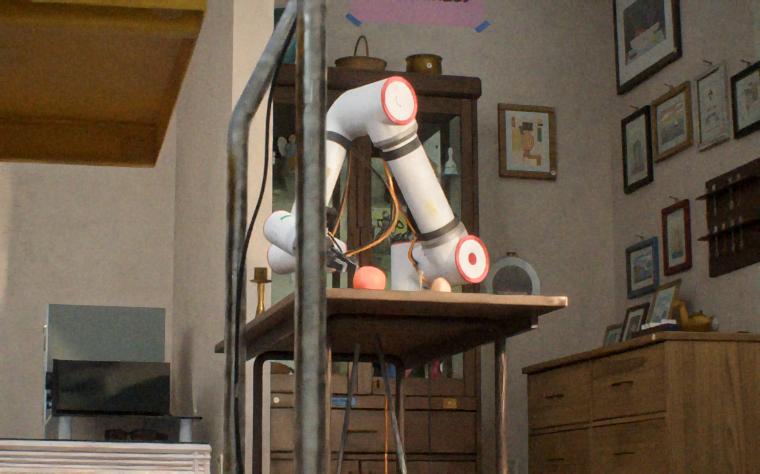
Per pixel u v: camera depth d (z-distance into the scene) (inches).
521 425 221.44
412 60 216.40
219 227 170.66
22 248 209.07
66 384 158.49
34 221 210.05
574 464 198.48
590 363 194.69
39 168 211.40
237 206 53.38
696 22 203.39
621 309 225.53
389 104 132.93
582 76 232.85
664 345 172.95
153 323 188.19
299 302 37.50
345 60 213.40
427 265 139.18
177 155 214.21
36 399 206.19
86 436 206.94
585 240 228.49
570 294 226.52
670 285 200.70
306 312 37.36
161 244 213.63
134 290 211.71
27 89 48.91
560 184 229.03
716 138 195.12
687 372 172.30
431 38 228.08
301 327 37.36
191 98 201.04
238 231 53.24
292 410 198.43
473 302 114.09
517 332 120.44
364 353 149.24
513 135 227.76
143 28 37.86
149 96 49.81
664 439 171.77
